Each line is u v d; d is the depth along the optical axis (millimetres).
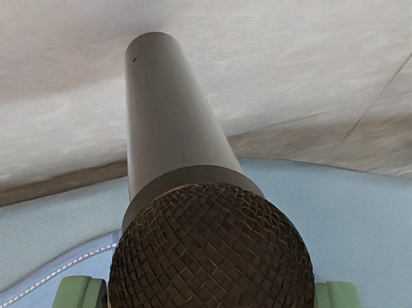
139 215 192
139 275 179
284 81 452
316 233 509
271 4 327
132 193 220
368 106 581
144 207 200
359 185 515
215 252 174
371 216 511
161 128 233
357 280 503
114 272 187
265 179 516
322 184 515
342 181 516
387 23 393
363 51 432
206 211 181
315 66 438
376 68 476
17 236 509
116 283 185
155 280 176
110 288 189
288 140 633
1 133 412
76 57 331
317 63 433
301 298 184
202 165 206
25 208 515
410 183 518
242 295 172
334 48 413
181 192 191
